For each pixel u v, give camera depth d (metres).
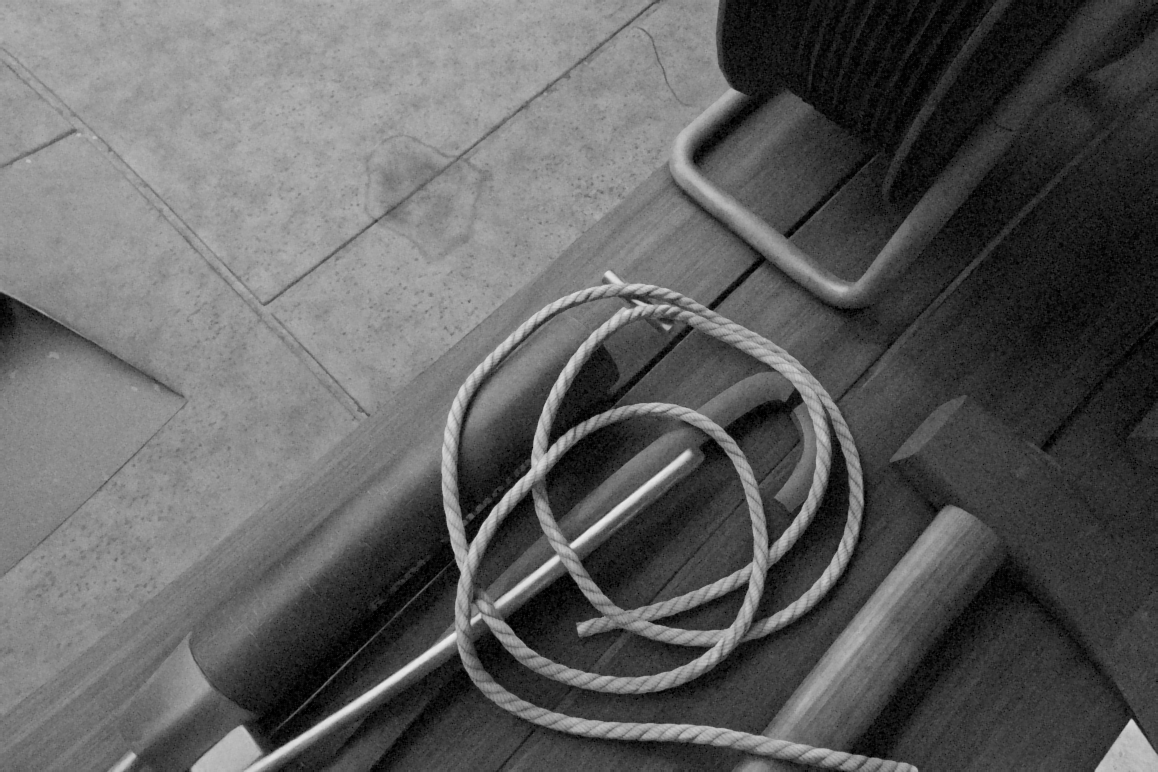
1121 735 0.563
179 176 0.758
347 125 0.781
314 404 0.665
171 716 0.338
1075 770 0.376
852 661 0.366
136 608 0.602
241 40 0.824
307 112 0.788
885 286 0.423
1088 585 0.388
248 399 0.667
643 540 0.417
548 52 0.816
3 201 0.745
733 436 0.440
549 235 0.729
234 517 0.627
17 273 0.716
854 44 0.339
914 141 0.332
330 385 0.675
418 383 0.455
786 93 0.536
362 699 0.354
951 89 0.308
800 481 0.411
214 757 0.347
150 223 0.737
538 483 0.384
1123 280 0.475
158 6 0.839
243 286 0.714
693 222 0.497
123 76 0.804
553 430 0.403
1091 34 0.283
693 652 0.395
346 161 0.764
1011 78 0.423
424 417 0.446
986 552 0.384
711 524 0.420
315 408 0.663
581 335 0.404
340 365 0.679
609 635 0.399
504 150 0.768
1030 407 0.445
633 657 0.395
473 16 0.836
